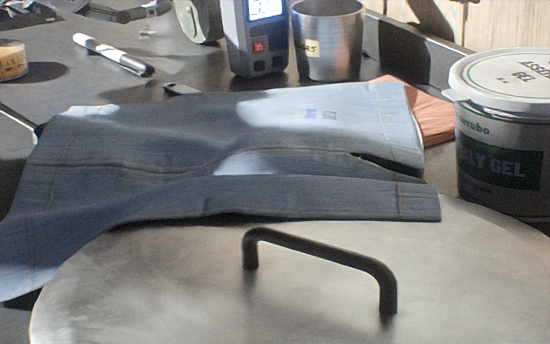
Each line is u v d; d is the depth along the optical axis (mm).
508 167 687
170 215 610
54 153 778
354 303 521
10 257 670
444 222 599
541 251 569
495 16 869
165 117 884
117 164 762
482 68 710
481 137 687
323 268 552
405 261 558
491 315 512
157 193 660
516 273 547
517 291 531
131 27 1125
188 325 511
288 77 975
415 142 813
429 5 941
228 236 590
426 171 787
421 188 635
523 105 652
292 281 541
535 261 558
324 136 777
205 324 511
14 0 943
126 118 889
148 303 531
